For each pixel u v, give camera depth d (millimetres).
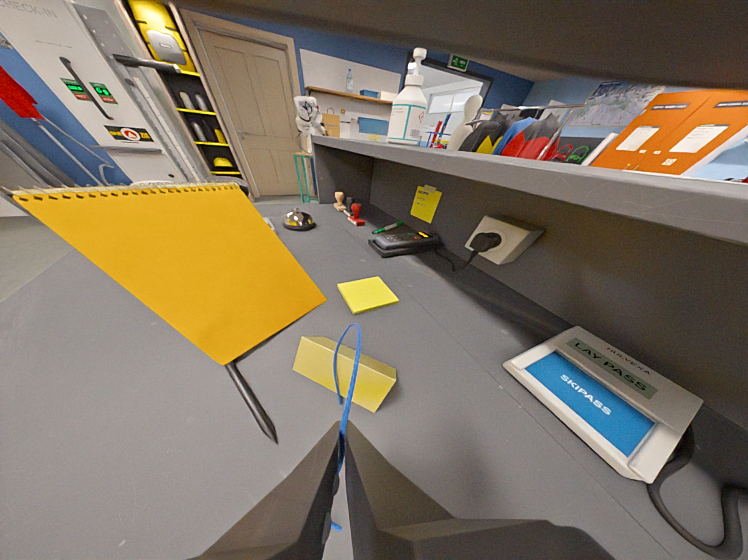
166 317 175
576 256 270
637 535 134
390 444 163
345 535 124
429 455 159
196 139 2359
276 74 2301
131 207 170
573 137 3201
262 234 246
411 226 579
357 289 311
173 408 170
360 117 2760
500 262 328
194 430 160
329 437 73
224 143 2384
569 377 207
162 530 120
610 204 104
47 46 951
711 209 81
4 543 112
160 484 135
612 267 243
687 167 2216
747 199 74
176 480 137
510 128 1716
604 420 176
